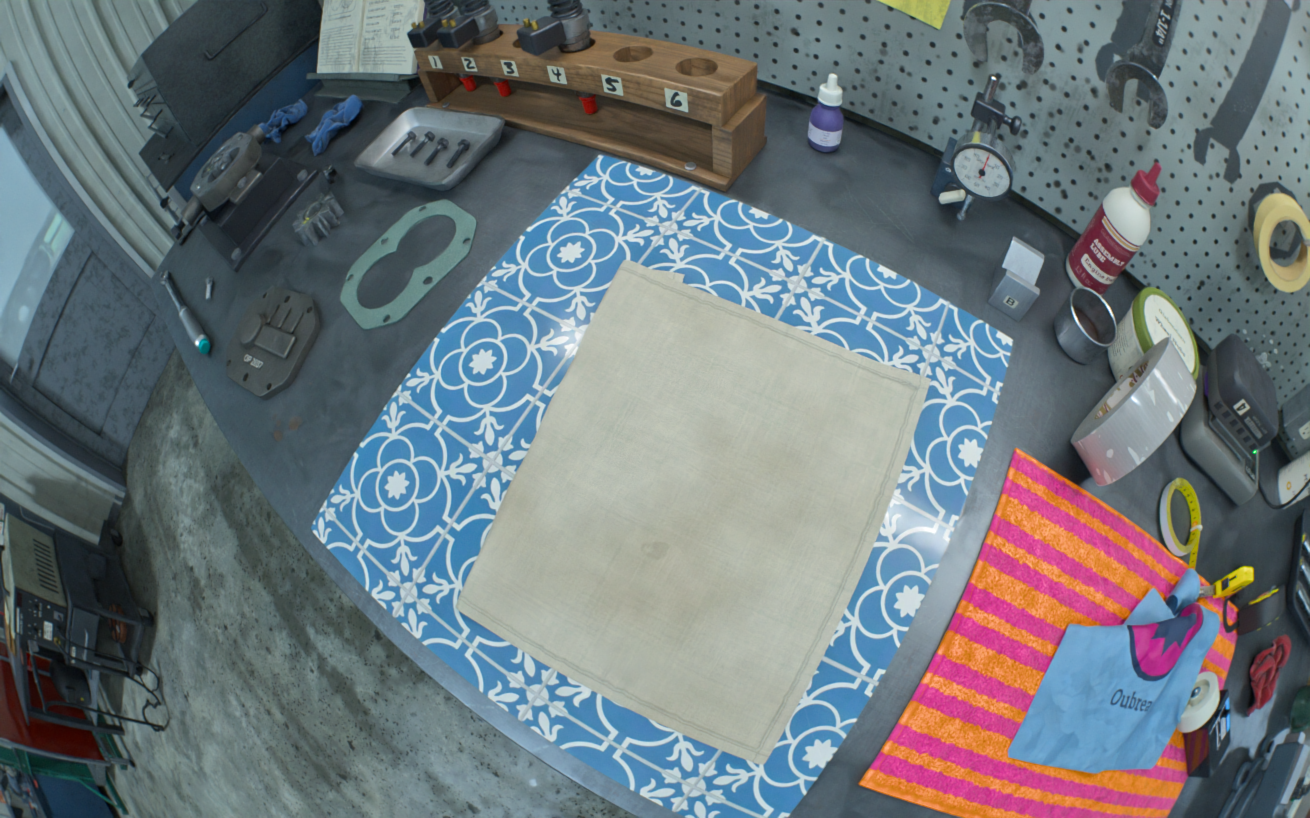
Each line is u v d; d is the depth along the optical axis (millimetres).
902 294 467
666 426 431
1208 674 235
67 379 1016
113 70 544
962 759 302
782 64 543
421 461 435
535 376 458
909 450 410
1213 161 234
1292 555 267
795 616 368
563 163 566
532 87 625
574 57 476
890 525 389
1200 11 111
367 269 529
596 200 534
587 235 515
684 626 371
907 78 462
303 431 458
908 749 314
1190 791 192
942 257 484
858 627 361
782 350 449
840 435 418
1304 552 249
